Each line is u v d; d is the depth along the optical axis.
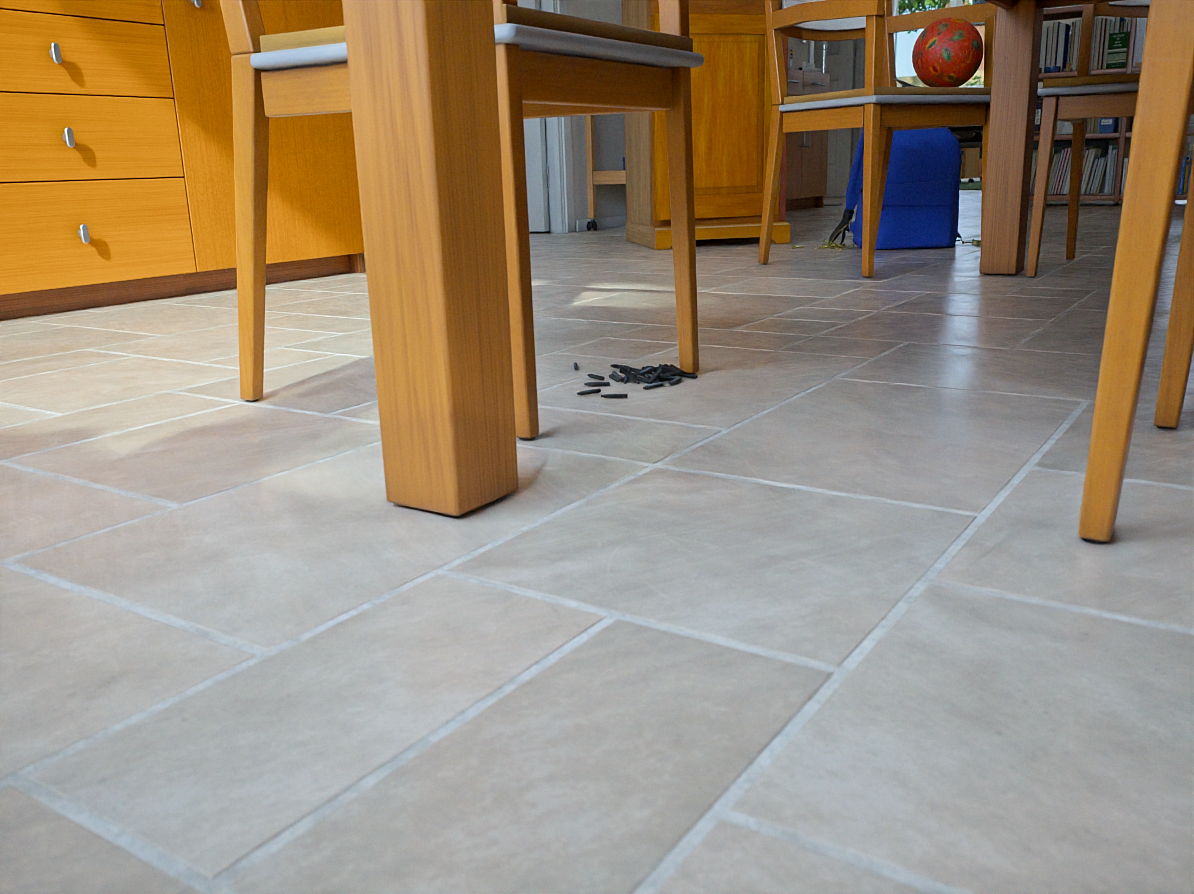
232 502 0.995
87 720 0.603
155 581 0.806
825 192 6.395
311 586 0.788
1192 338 1.107
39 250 2.357
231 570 0.824
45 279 2.376
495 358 0.935
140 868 0.472
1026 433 1.152
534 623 0.712
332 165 3.028
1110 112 2.391
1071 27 5.761
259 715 0.602
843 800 0.506
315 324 2.143
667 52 1.326
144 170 2.544
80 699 0.627
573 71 1.203
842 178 7.849
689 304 1.486
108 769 0.552
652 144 3.645
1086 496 0.816
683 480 1.021
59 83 2.348
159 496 1.021
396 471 0.948
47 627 0.730
